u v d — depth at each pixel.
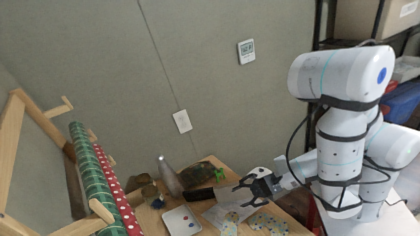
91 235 0.521
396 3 0.923
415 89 1.473
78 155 0.573
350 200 0.647
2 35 0.691
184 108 1.096
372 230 0.926
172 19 0.857
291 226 0.879
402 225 0.914
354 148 0.527
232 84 1.131
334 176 0.599
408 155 0.683
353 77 0.414
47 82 0.807
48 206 0.416
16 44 0.716
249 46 1.034
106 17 0.771
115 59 0.854
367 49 0.404
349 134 0.497
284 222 0.893
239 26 0.979
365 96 0.428
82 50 0.796
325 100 0.481
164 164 0.969
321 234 1.341
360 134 0.502
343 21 1.085
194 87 1.055
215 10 0.902
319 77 0.460
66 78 0.824
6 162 0.347
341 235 0.939
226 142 1.343
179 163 1.284
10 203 0.319
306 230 0.853
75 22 0.745
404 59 1.462
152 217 1.074
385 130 0.698
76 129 0.698
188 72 1.001
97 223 0.286
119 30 0.807
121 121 1.002
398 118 1.549
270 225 0.897
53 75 0.802
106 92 0.908
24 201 0.354
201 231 0.954
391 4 0.914
